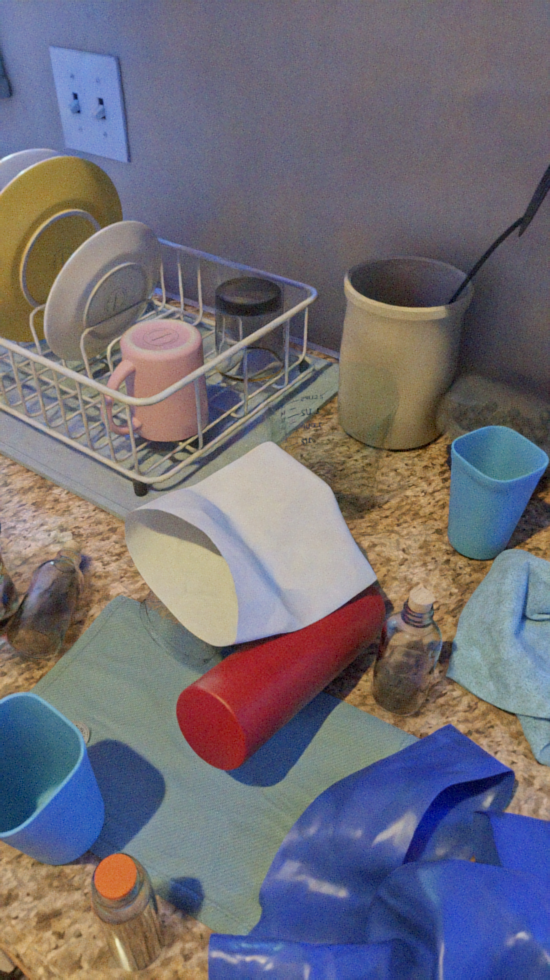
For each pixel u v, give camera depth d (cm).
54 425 71.2
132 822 43.8
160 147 86.7
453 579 59.4
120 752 47.3
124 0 78.8
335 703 49.8
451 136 65.5
